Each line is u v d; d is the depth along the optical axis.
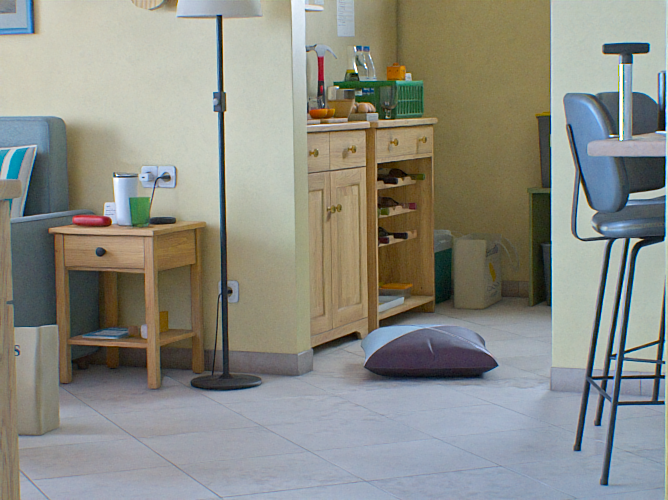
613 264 5.508
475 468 4.484
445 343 5.902
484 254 7.721
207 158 6.051
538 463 4.532
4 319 2.463
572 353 5.591
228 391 5.699
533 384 5.747
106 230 5.741
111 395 5.656
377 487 4.291
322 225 6.447
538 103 8.041
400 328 6.069
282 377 5.964
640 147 3.810
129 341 5.811
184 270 6.130
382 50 8.096
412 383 5.803
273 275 5.992
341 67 7.615
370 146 6.910
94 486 4.341
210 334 6.113
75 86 6.236
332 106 6.734
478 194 8.201
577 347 5.582
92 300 6.182
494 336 6.878
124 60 6.145
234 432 5.008
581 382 5.582
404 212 7.472
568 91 5.513
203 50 6.016
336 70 7.561
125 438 4.943
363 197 6.824
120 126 6.178
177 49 6.057
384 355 5.851
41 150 6.083
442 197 8.275
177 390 5.732
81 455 4.718
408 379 5.884
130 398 5.595
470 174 8.207
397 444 4.804
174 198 6.118
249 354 6.053
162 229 5.734
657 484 4.272
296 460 4.614
